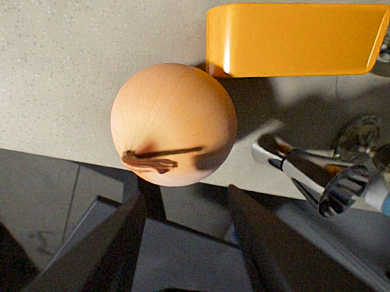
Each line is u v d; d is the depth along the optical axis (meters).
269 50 0.111
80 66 0.120
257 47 0.110
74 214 1.124
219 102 0.092
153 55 0.131
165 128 0.081
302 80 0.181
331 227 0.946
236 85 0.161
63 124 0.130
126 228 0.051
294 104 0.190
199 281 0.313
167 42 0.131
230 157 0.190
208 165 0.095
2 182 0.931
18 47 0.107
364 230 0.830
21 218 1.032
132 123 0.084
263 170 0.213
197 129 0.083
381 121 0.249
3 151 0.880
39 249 1.141
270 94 0.176
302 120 0.202
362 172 0.132
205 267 0.302
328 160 0.131
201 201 1.418
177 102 0.081
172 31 0.129
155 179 0.098
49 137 0.131
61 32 0.111
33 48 0.110
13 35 0.105
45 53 0.112
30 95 0.118
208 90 0.089
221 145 0.094
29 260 1.149
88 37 0.116
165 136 0.081
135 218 0.057
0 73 0.109
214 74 0.122
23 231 1.064
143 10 0.119
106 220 0.050
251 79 0.163
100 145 0.144
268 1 0.142
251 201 0.053
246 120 0.178
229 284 0.349
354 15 0.107
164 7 0.122
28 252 1.126
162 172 0.069
